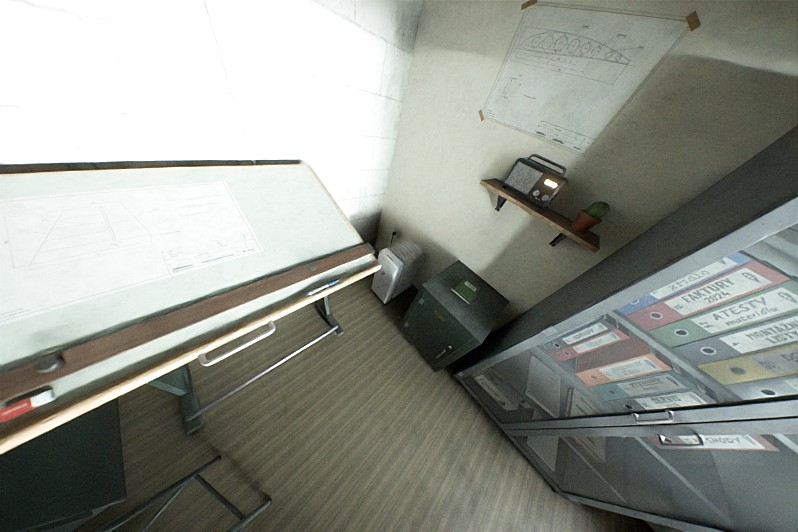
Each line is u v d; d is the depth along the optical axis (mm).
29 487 546
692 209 600
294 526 846
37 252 472
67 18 481
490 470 1178
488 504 1068
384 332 1623
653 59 599
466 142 1135
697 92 567
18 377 370
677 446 598
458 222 1388
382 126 1353
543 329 836
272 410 1095
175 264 590
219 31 659
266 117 903
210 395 1064
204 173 784
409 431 1205
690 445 574
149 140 714
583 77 722
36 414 364
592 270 892
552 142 861
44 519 541
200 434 955
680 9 533
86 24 502
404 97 1311
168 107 694
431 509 997
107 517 730
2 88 480
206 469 886
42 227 498
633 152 707
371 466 1050
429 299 1206
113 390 413
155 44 594
